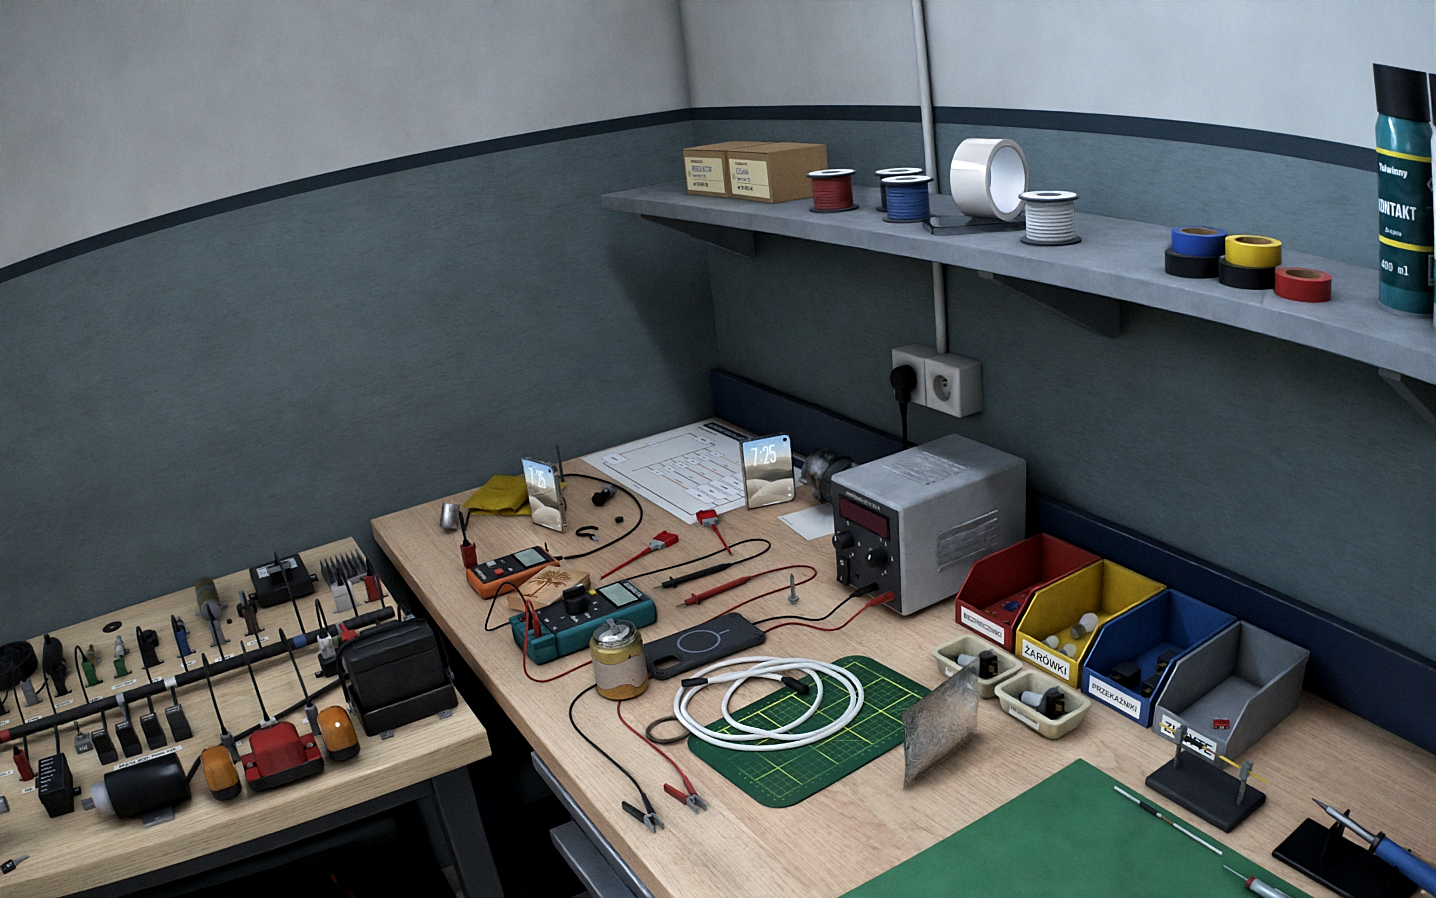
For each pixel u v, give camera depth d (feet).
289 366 5.919
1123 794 3.324
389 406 6.293
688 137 6.765
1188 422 4.051
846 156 5.504
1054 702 3.730
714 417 7.362
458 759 4.272
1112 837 3.153
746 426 7.029
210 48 5.141
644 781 3.783
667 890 3.251
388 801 4.300
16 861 3.482
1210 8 3.298
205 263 5.502
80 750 4.264
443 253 6.197
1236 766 3.099
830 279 5.962
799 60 5.587
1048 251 3.479
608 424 7.064
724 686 4.306
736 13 5.952
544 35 6.098
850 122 5.385
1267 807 3.120
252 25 5.222
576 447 6.994
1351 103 2.909
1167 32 3.522
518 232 6.392
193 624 5.423
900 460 4.830
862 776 3.666
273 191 5.584
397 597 6.649
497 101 6.084
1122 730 3.674
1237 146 3.432
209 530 5.921
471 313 6.391
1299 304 2.649
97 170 5.013
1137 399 4.266
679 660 4.465
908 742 3.812
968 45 4.478
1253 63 3.228
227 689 4.757
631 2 6.299
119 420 5.475
